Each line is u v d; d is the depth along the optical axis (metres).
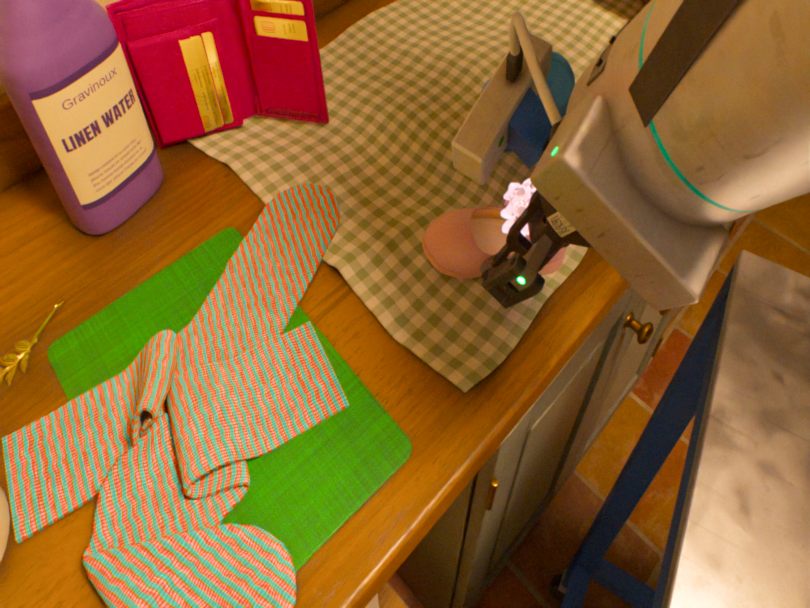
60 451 0.407
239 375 0.435
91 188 0.496
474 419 0.427
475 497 0.724
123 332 0.468
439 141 0.606
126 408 0.425
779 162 0.207
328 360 0.449
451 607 1.066
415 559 1.065
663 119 0.237
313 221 0.533
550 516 1.295
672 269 0.269
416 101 0.644
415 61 0.689
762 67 0.189
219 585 0.356
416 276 0.501
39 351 0.459
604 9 0.762
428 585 1.081
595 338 0.722
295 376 0.441
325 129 0.616
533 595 1.203
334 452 0.410
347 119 0.627
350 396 0.436
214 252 0.517
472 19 0.747
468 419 0.427
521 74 0.371
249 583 0.356
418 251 0.519
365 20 0.743
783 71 0.183
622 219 0.266
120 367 0.449
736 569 0.388
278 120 0.626
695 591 0.380
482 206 0.551
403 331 0.468
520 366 0.452
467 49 0.706
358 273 0.502
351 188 0.564
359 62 0.688
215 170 0.581
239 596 0.352
